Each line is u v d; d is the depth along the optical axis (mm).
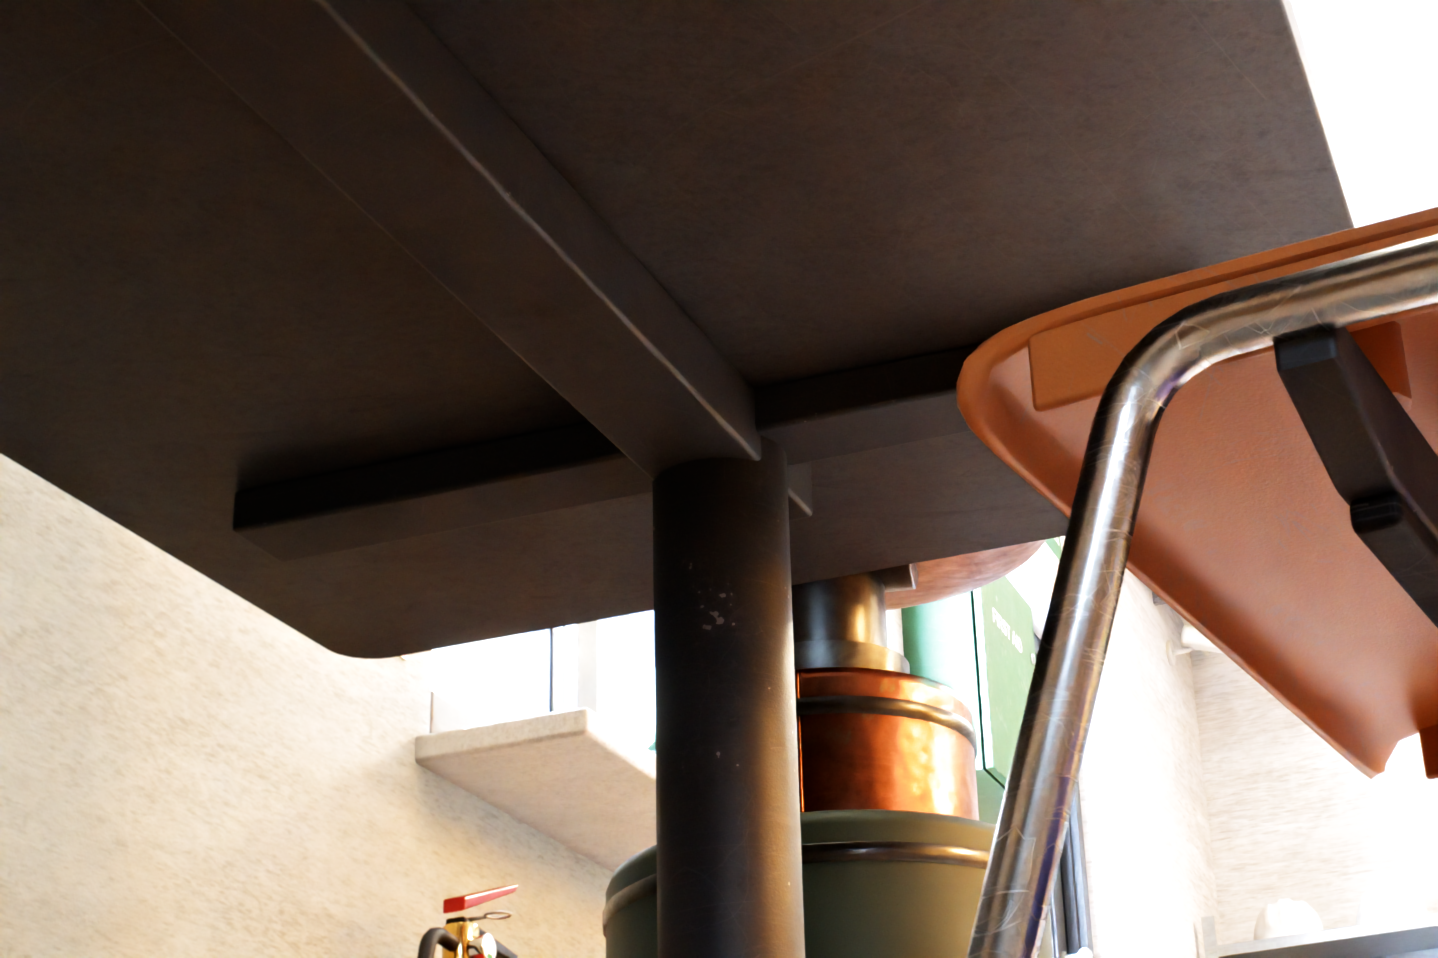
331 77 901
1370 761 949
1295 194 1118
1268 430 705
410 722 2469
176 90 968
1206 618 789
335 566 1409
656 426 1189
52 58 942
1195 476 729
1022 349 636
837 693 1572
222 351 1166
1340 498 755
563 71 979
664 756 1174
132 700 2012
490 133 981
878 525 1423
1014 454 655
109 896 1934
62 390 1187
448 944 2253
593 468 1261
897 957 1465
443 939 2242
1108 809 5777
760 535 1218
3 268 1080
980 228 1121
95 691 1965
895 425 1245
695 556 1205
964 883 1509
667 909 1142
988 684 4194
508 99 994
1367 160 4948
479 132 970
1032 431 669
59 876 1878
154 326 1138
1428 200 5117
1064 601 564
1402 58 4620
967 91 1018
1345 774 6946
